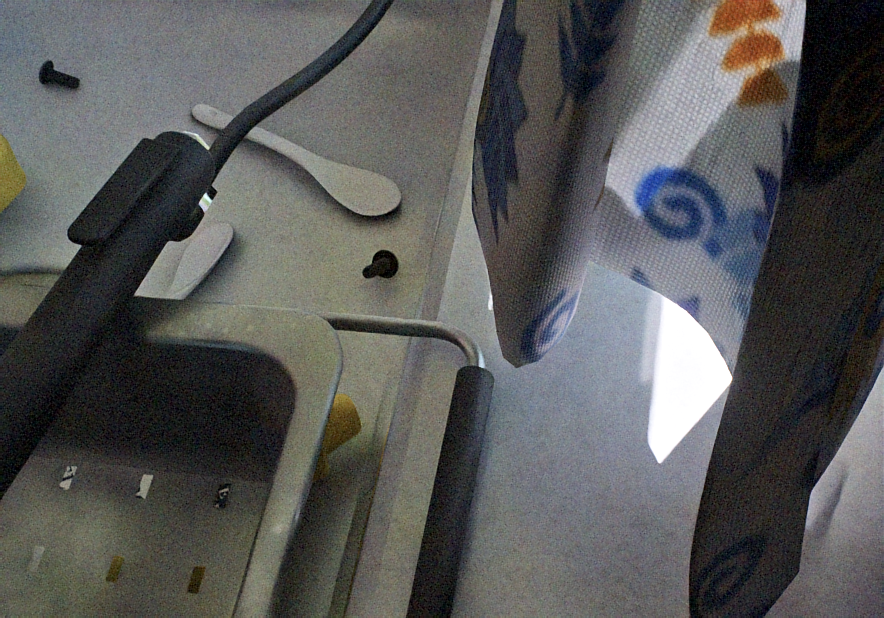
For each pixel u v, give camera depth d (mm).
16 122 723
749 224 311
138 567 401
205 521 408
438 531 335
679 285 344
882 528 335
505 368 377
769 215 300
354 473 564
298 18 741
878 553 331
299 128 697
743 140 303
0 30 769
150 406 409
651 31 311
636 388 368
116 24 759
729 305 328
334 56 493
